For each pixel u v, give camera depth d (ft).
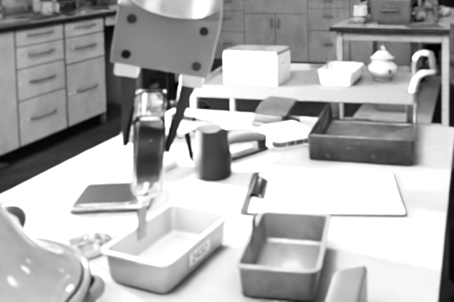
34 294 2.309
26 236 2.515
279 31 22.671
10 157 12.433
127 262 2.817
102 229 3.473
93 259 3.121
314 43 22.274
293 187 4.039
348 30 12.425
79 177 4.328
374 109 13.218
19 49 12.396
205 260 3.093
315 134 4.900
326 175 4.256
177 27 1.317
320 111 16.338
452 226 6.689
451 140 5.086
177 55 1.345
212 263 3.061
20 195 4.005
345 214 3.606
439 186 4.057
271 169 4.437
